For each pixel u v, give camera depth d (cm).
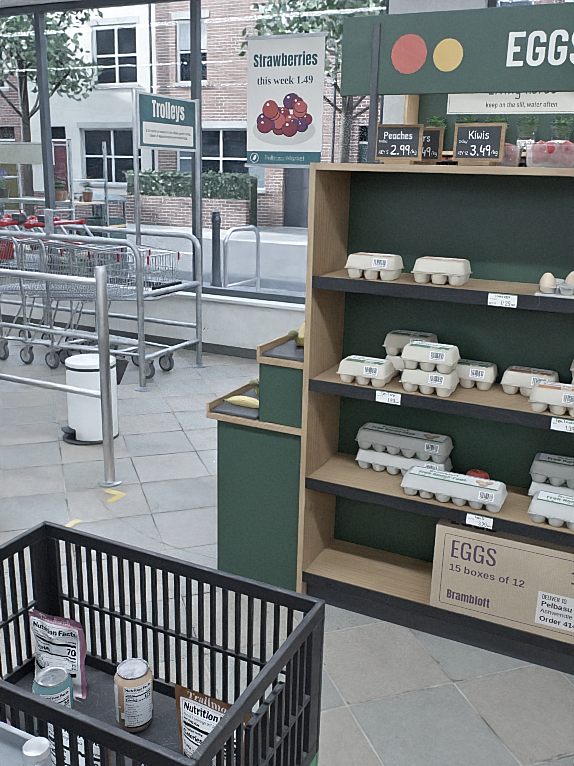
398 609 241.0
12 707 98.6
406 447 239.1
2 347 551.4
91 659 146.7
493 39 186.6
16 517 309.5
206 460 374.8
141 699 128.2
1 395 470.9
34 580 143.2
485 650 230.7
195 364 554.3
